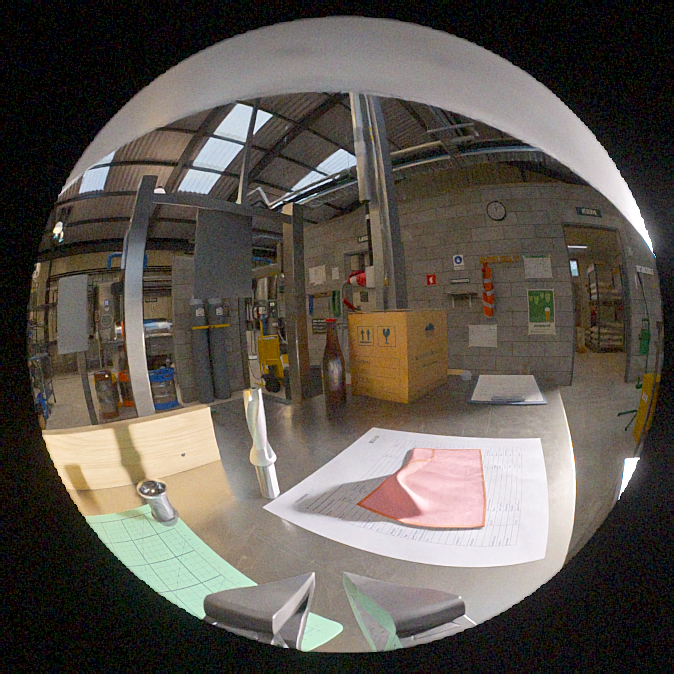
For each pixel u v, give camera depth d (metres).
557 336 2.788
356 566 0.188
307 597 0.067
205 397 3.236
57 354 4.161
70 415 1.803
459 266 3.604
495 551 0.163
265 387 3.818
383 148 1.129
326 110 4.843
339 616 0.112
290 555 0.203
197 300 3.161
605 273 4.739
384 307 1.178
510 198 2.948
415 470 0.358
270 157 6.036
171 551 0.155
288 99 4.366
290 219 0.824
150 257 7.426
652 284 1.267
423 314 0.748
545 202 2.604
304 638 0.072
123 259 0.455
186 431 0.366
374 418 0.614
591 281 5.186
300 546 0.220
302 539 0.232
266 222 9.738
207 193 6.761
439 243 3.747
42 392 1.446
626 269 1.790
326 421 0.611
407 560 0.188
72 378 3.822
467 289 3.572
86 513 0.105
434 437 0.480
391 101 5.096
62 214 2.506
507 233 3.087
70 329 0.568
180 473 0.341
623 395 1.645
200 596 0.098
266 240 11.036
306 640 0.068
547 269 2.790
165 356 4.750
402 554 0.199
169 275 8.134
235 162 6.010
